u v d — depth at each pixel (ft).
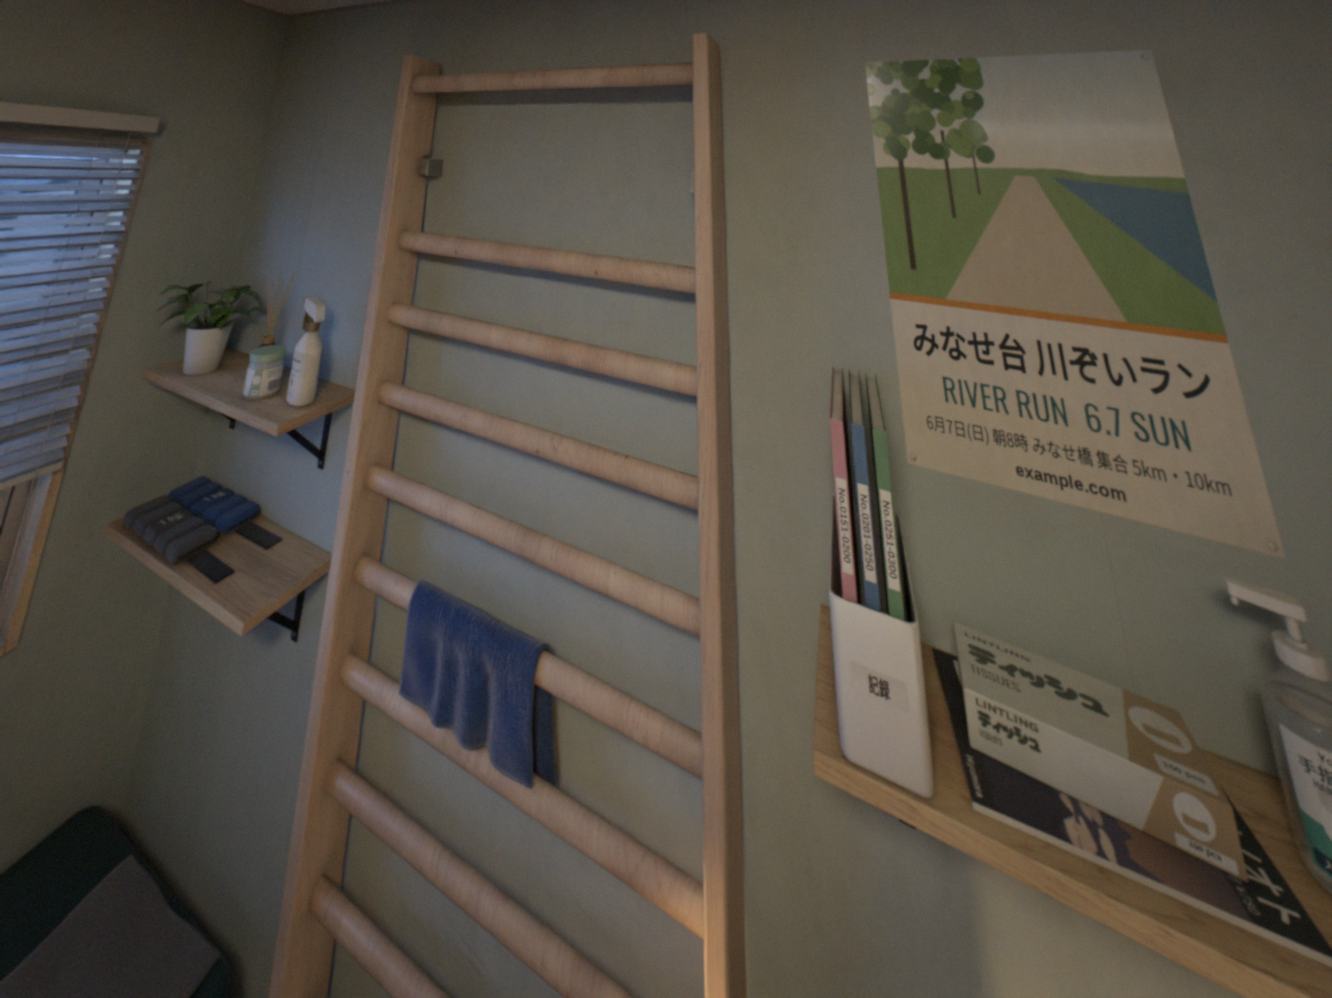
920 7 3.190
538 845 2.942
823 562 2.715
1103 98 2.700
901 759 1.878
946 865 2.270
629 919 2.687
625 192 3.720
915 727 1.883
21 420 3.833
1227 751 2.033
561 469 3.419
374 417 3.789
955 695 2.198
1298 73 2.419
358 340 4.431
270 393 4.096
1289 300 2.257
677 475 2.858
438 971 2.996
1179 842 1.715
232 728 3.998
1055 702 2.001
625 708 2.677
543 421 3.554
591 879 2.798
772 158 3.342
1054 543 2.375
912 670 1.923
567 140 4.039
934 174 2.937
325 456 4.271
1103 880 1.643
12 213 3.885
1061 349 2.528
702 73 3.234
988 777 1.896
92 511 4.223
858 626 2.018
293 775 3.685
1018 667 2.141
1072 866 1.673
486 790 3.128
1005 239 2.727
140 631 4.436
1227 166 2.443
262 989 3.400
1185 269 2.415
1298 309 2.239
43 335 4.010
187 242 4.984
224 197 5.315
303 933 3.058
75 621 4.083
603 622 3.085
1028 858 1.690
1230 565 2.144
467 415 3.477
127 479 4.439
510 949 2.620
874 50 3.242
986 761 1.949
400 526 3.818
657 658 2.923
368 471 3.703
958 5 3.103
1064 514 2.384
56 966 3.171
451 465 3.766
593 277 3.361
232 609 3.470
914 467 2.654
